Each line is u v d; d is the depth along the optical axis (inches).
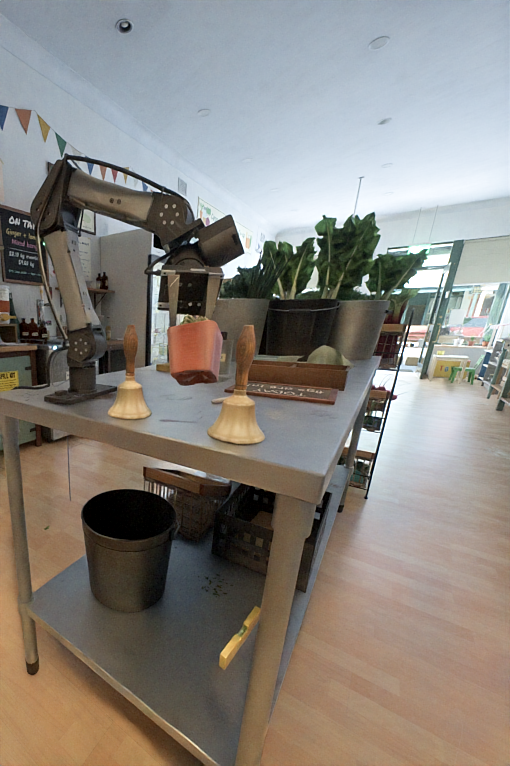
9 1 92.05
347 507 79.43
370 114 141.65
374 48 107.37
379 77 120.27
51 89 116.84
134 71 117.64
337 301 55.32
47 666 42.61
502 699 38.99
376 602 52.47
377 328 59.15
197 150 171.62
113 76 120.06
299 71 117.48
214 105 135.99
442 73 118.27
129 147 151.52
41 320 120.96
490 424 144.63
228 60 112.61
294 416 23.98
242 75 119.44
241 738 22.50
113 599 36.82
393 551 64.18
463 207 249.44
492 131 154.03
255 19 97.35
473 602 52.51
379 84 123.80
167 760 33.50
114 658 32.15
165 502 41.07
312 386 34.33
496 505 80.44
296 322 55.53
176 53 109.73
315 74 118.88
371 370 47.18
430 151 172.12
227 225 21.82
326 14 95.73
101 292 146.42
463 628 48.04
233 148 169.57
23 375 107.29
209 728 26.62
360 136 158.39
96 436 23.26
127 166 152.80
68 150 126.87
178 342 19.55
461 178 204.21
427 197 235.27
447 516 75.82
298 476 15.49
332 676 41.48
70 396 28.23
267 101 133.46
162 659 32.06
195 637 34.31
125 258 142.15
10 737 35.32
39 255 26.89
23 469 99.52
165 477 49.44
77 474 96.33
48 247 26.80
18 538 35.48
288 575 17.69
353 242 52.90
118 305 149.98
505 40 104.40
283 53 109.63
